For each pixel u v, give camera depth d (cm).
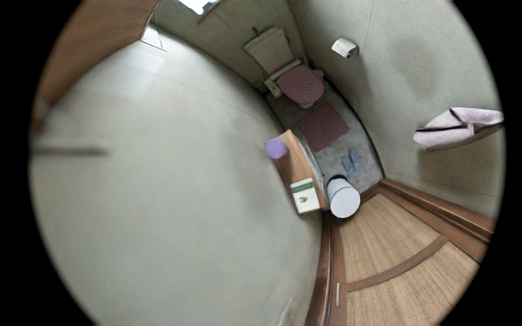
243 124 46.9
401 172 35.2
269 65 79.4
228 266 11.5
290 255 25.7
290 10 30.6
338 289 13.1
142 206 6.5
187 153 18.3
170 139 15.5
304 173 45.7
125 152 6.1
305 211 44.4
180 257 6.9
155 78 12.9
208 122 28.1
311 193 42.4
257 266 15.5
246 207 25.1
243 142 39.7
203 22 25.0
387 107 33.1
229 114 40.7
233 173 27.8
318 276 26.0
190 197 14.8
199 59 38.6
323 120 105.0
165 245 6.4
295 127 122.5
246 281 11.0
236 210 22.1
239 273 11.7
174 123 17.4
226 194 22.4
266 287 12.0
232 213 20.7
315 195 41.5
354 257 27.4
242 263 13.9
